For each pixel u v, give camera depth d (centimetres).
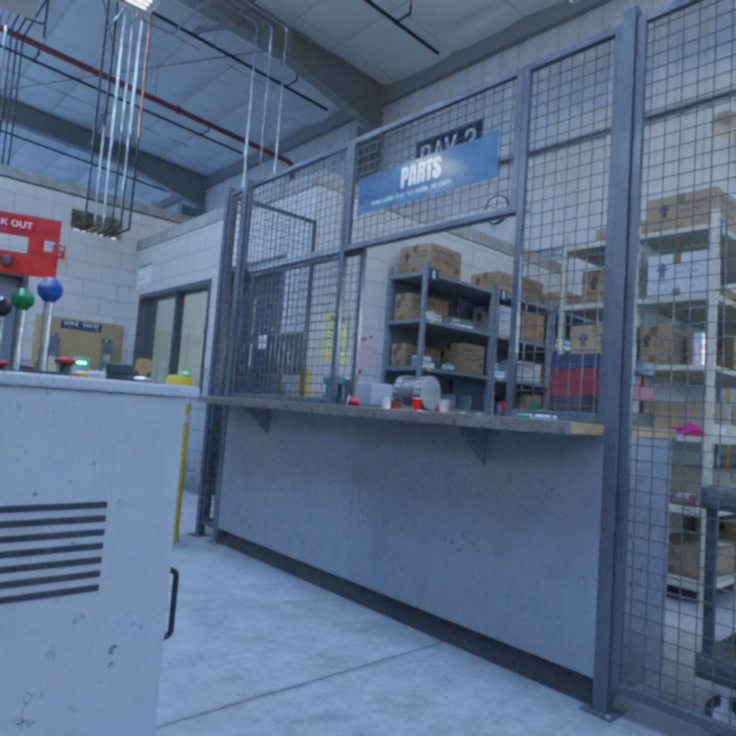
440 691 209.6
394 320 531.4
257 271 405.8
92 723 98.2
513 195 250.7
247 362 404.5
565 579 216.0
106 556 99.8
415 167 294.6
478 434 244.2
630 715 202.1
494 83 264.2
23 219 125.0
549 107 788.2
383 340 539.0
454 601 251.0
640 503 228.6
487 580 240.2
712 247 343.2
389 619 278.0
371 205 316.2
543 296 682.0
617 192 215.7
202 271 632.2
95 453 98.8
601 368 214.8
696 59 655.3
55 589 94.7
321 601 296.5
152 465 105.0
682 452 423.4
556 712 200.5
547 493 224.6
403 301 536.7
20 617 91.5
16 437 91.3
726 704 190.8
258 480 368.9
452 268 537.8
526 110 250.2
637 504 227.0
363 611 286.3
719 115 600.7
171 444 107.3
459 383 605.6
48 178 709.7
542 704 205.4
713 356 337.1
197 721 178.9
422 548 266.8
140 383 102.8
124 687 101.6
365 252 325.6
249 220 412.8
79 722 96.9
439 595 257.2
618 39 222.8
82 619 97.3
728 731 175.2
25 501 92.1
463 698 205.6
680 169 658.3
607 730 191.1
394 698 202.1
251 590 305.7
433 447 268.0
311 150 1185.4
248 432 382.9
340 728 180.8
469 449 253.2
